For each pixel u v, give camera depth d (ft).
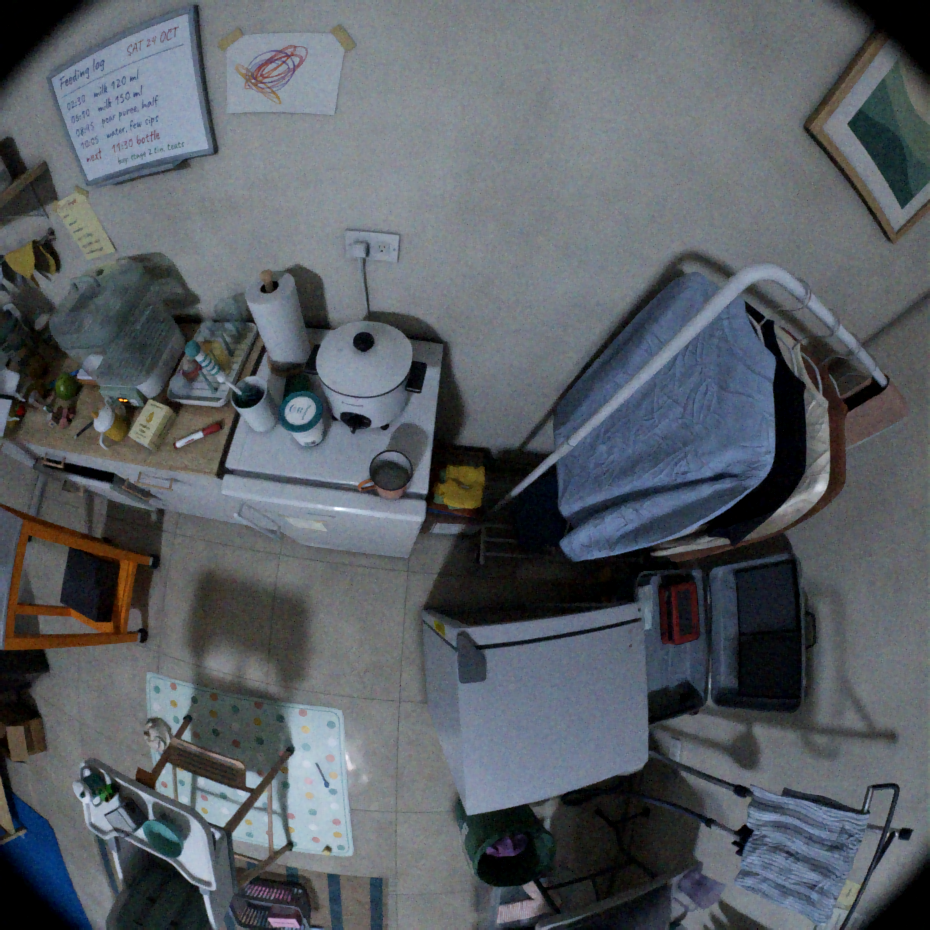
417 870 2.990
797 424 1.281
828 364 2.400
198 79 0.675
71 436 1.840
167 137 0.926
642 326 2.219
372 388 2.067
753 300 2.035
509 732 1.926
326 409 2.517
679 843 2.582
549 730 1.973
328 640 4.246
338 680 4.065
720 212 1.459
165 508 3.925
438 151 1.412
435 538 5.126
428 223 1.891
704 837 2.290
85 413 1.948
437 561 5.007
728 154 1.081
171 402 2.224
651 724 2.763
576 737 1.979
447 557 5.060
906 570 1.382
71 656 2.777
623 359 2.375
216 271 2.069
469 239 2.007
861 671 1.550
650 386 2.097
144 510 4.119
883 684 1.252
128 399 1.991
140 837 0.948
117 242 1.497
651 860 2.807
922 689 0.821
